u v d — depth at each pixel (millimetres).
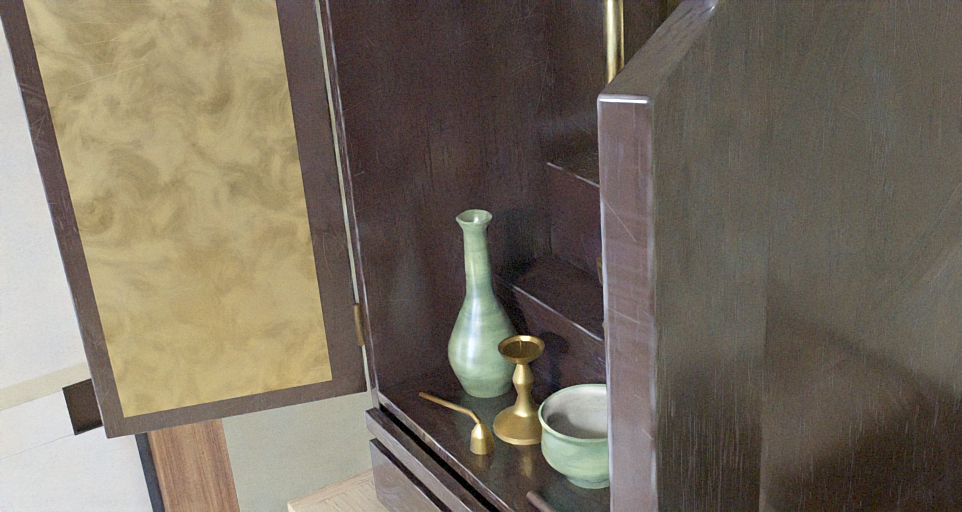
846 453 675
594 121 1085
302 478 1931
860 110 582
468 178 1030
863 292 633
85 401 1726
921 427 709
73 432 1725
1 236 1574
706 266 400
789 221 581
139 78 909
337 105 943
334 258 1009
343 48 923
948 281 673
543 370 1048
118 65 901
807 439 650
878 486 705
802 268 599
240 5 904
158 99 919
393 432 1014
